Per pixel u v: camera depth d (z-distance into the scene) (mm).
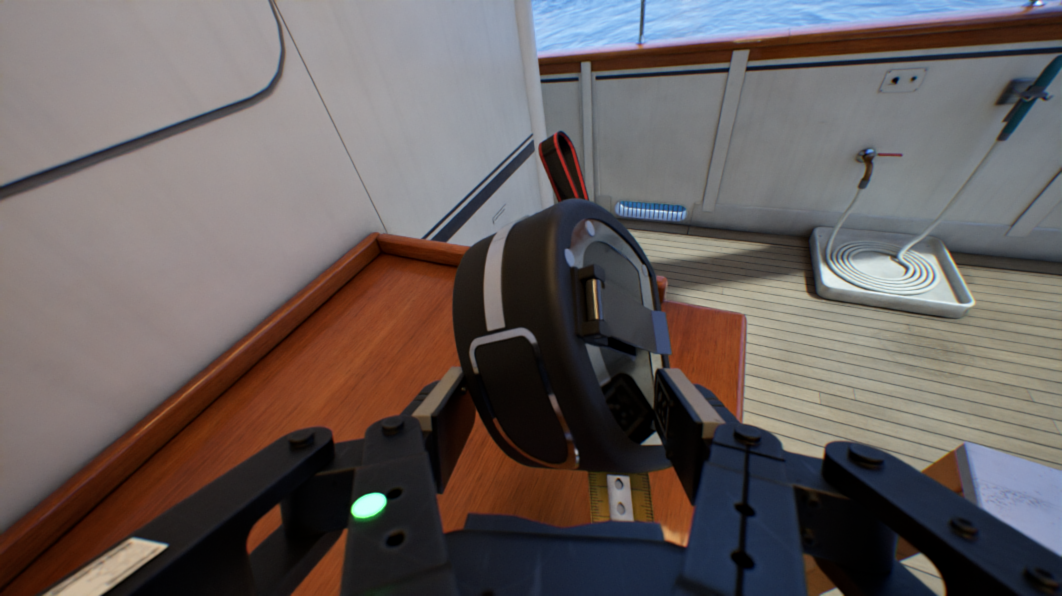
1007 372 1187
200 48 371
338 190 545
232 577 58
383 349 451
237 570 59
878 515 59
